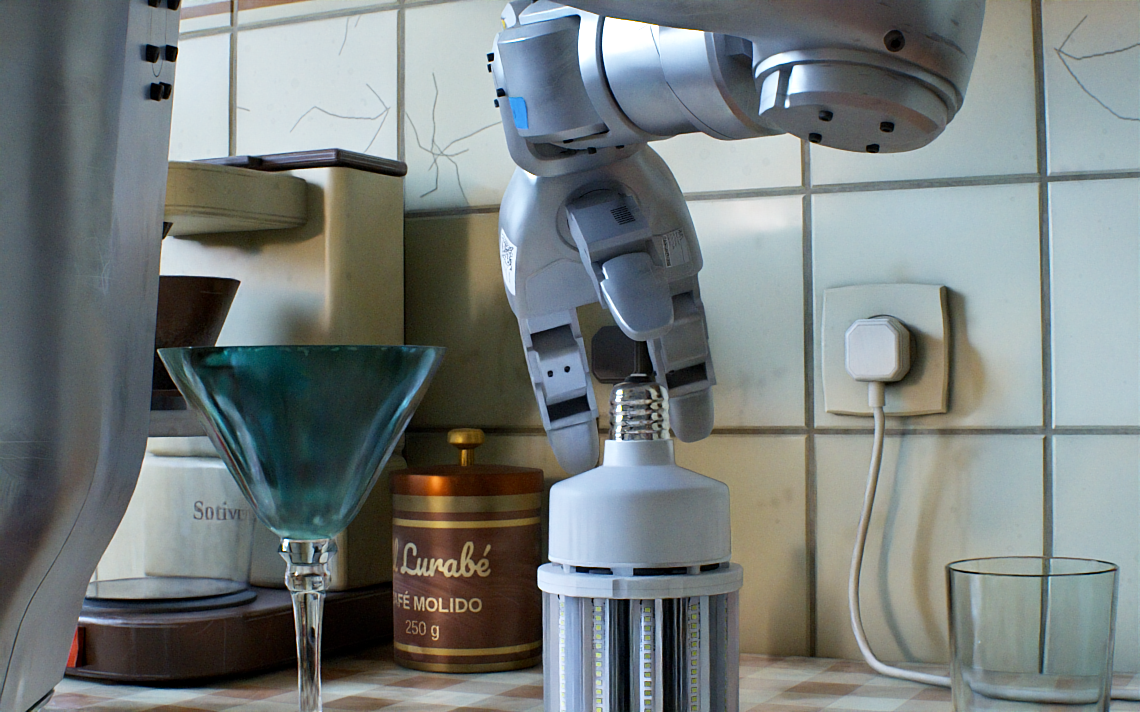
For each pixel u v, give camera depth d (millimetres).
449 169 1172
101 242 400
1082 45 977
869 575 1032
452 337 1168
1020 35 993
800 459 1053
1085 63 976
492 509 1002
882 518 1029
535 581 1025
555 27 598
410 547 1011
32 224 386
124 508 467
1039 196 988
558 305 731
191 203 990
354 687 952
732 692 721
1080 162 977
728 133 567
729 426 1075
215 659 955
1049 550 983
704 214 1085
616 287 636
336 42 1217
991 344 1000
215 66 1267
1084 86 976
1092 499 971
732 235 1076
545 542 1133
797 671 991
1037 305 988
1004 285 997
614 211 670
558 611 719
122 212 412
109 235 403
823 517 1046
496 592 1001
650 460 724
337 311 1070
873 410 1007
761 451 1065
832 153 1047
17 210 385
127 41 407
